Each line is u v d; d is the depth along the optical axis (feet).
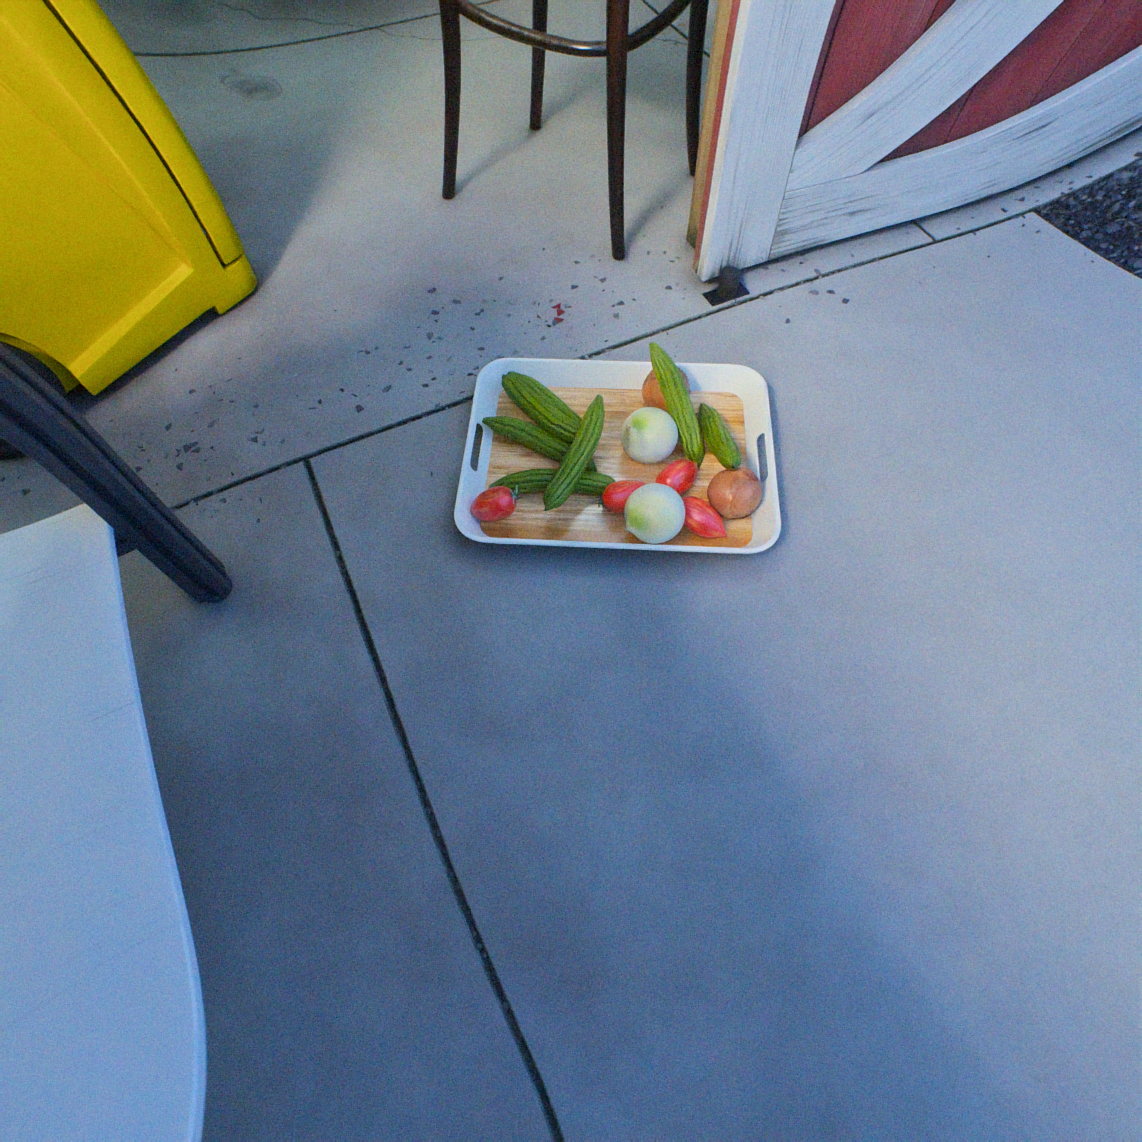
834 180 3.586
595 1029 2.186
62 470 2.034
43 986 1.647
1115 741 2.614
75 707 1.982
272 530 3.168
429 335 3.763
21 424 1.880
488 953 2.312
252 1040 2.172
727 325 3.773
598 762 2.629
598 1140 2.033
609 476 3.157
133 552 3.123
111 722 1.960
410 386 3.590
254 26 5.686
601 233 4.183
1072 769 2.563
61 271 3.150
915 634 2.865
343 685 2.796
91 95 2.871
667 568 3.039
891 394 3.516
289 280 4.038
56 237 3.076
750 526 3.110
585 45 3.083
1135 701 2.692
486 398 3.421
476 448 3.384
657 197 4.364
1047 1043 2.162
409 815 2.544
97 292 3.307
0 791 1.866
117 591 2.183
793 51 2.813
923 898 2.359
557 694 2.763
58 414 1.915
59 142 2.951
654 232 4.181
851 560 3.043
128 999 1.618
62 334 3.293
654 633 2.887
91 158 2.982
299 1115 2.083
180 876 2.425
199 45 5.504
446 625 2.920
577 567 3.048
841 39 2.952
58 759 1.905
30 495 3.300
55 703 1.989
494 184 4.468
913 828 2.483
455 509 3.040
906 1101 2.081
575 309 3.853
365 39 5.638
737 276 3.738
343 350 3.729
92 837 1.797
